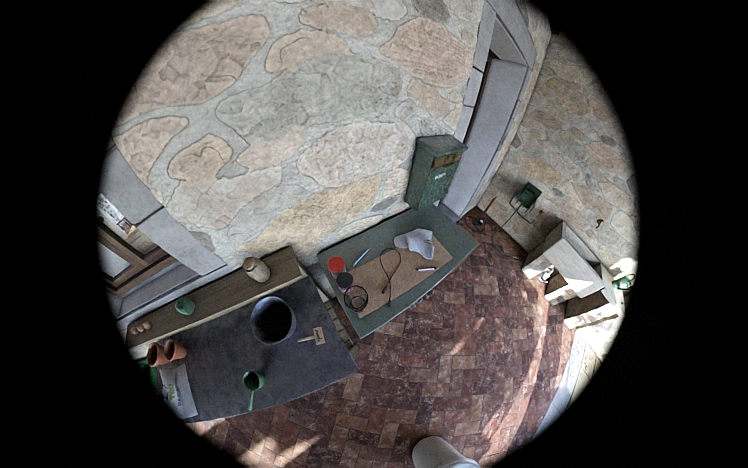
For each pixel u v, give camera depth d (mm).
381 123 498
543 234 1490
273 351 506
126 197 130
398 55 330
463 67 442
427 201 858
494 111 1164
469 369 959
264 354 488
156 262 366
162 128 142
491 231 2105
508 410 558
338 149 481
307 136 402
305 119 362
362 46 279
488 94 1113
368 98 406
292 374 451
